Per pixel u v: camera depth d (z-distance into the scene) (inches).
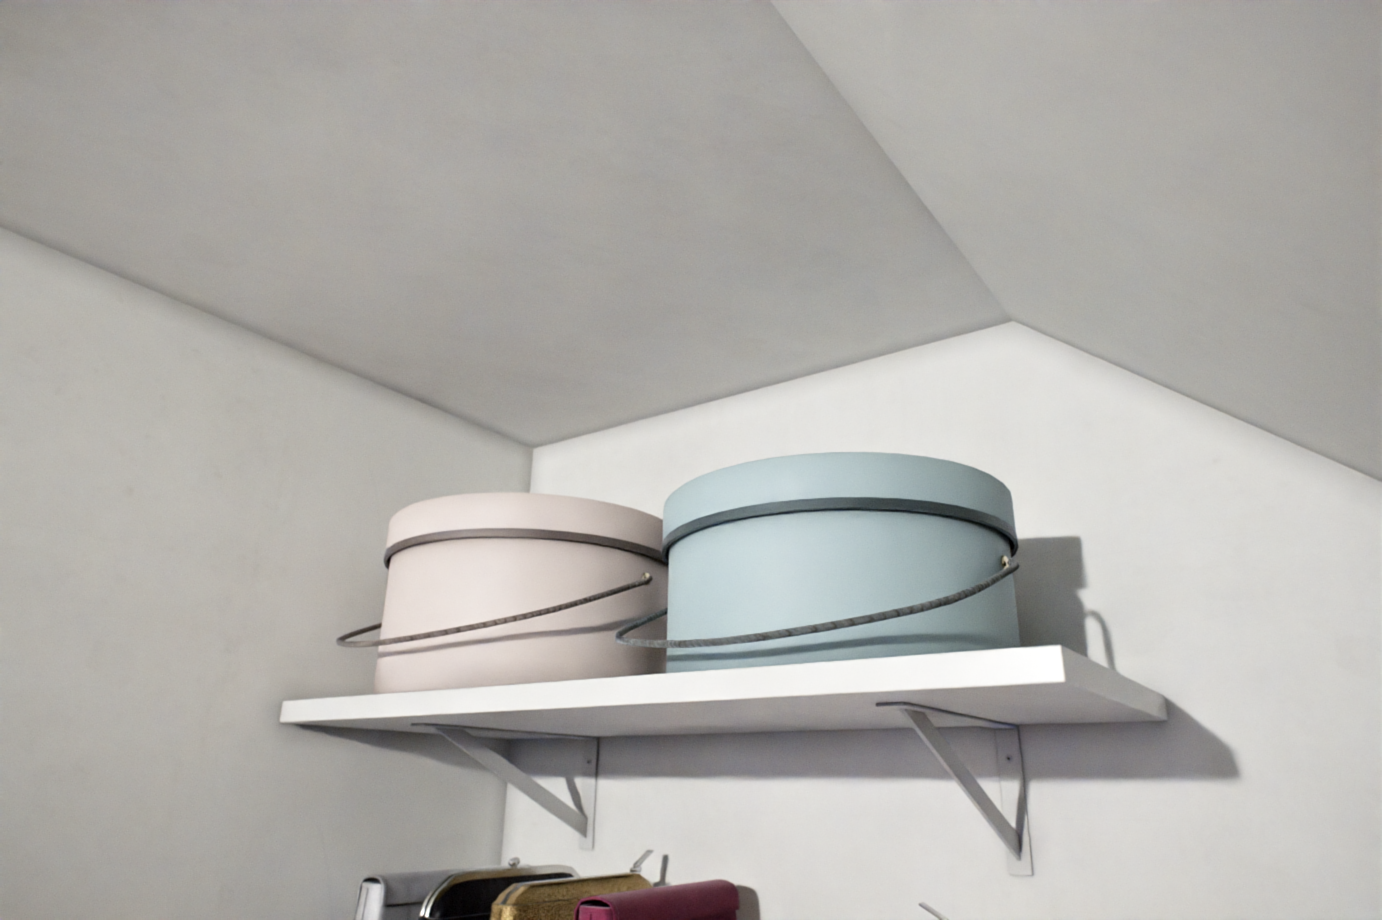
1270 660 29.95
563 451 52.34
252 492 39.01
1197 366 29.82
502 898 32.88
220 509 37.73
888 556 26.41
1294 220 18.01
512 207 31.49
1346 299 19.72
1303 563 30.19
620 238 33.18
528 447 53.54
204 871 34.61
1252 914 28.32
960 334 39.78
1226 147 17.06
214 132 28.04
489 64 25.27
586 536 35.34
